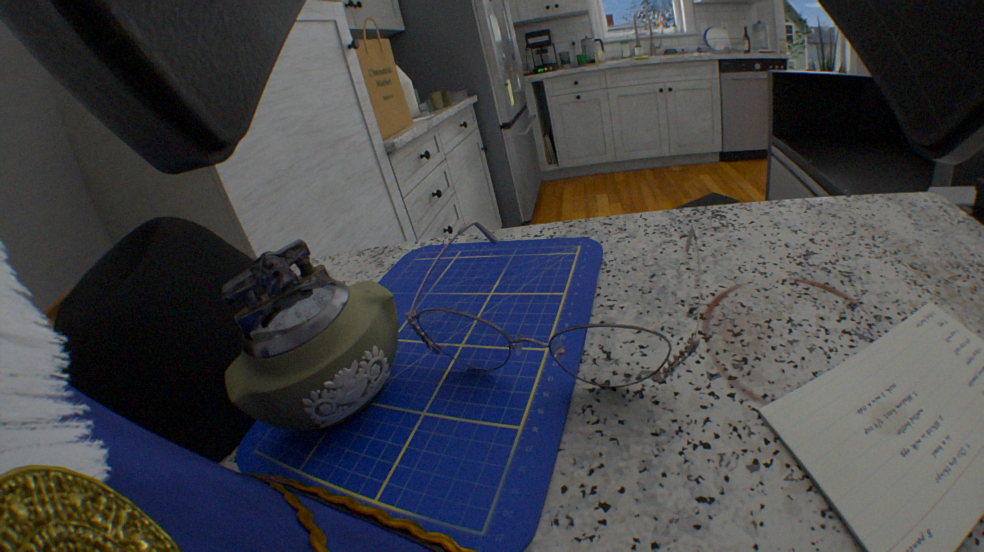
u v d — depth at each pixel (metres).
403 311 0.261
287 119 0.707
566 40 3.077
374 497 0.141
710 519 0.110
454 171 1.661
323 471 0.156
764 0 2.346
